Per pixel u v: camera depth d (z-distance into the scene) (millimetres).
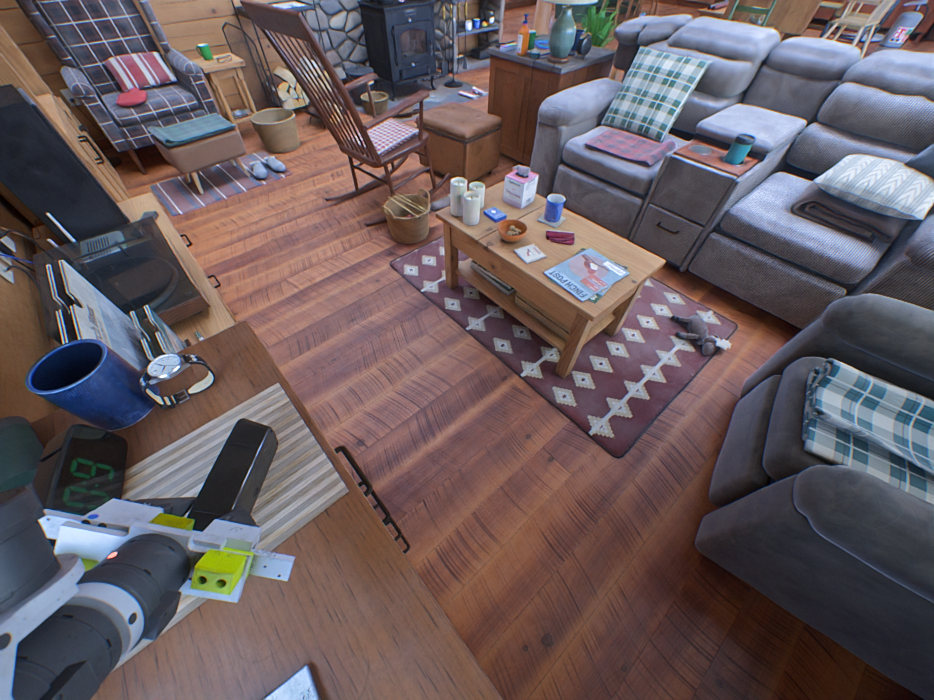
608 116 2209
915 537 675
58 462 387
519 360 1703
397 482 1356
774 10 4107
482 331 1817
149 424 500
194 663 343
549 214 1576
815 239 1526
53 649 187
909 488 852
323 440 485
